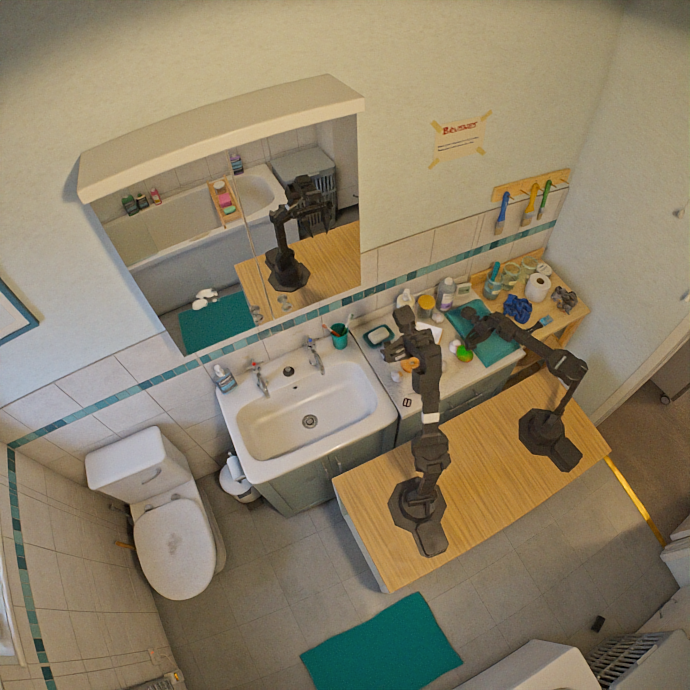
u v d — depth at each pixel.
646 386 2.465
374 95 0.975
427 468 1.058
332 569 1.976
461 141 1.225
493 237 1.727
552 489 1.423
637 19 0.946
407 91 1.002
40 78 0.572
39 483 1.395
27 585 1.020
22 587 0.990
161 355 1.362
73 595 1.245
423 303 1.702
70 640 1.069
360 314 1.731
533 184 1.534
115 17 0.561
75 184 0.791
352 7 0.754
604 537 1.958
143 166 0.679
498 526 1.364
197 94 0.779
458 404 1.800
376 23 0.808
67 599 1.194
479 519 1.384
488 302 1.881
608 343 1.845
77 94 0.642
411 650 1.724
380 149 1.129
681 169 1.120
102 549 1.647
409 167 1.230
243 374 1.655
